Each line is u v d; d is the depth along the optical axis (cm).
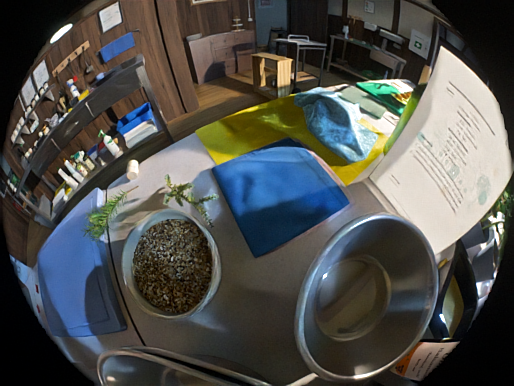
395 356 5.1
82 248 18.2
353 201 24.0
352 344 11.3
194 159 31.2
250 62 250.0
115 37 60.4
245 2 164.1
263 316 16.2
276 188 24.9
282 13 262.2
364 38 172.5
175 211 18.8
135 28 67.3
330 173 26.6
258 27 362.9
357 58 220.9
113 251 20.6
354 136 28.8
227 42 196.6
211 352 13.0
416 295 10.4
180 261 16.9
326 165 28.1
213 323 15.6
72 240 18.8
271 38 350.4
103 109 74.1
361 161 29.0
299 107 40.2
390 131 35.4
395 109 41.7
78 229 20.5
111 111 115.6
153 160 32.1
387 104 43.9
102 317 11.6
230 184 25.8
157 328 14.3
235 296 17.9
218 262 15.9
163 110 159.1
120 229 23.1
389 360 5.2
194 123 165.2
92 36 39.2
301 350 8.3
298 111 39.0
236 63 238.0
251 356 12.8
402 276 14.2
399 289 13.7
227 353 13.0
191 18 154.0
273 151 29.3
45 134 52.5
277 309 16.7
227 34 184.0
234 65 239.4
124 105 122.7
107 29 46.0
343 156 28.5
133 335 12.6
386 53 146.1
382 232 15.8
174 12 74.9
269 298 17.6
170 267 16.5
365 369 5.7
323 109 31.6
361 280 17.3
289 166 27.2
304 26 220.1
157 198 26.5
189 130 158.5
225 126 36.4
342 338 12.9
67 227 20.5
